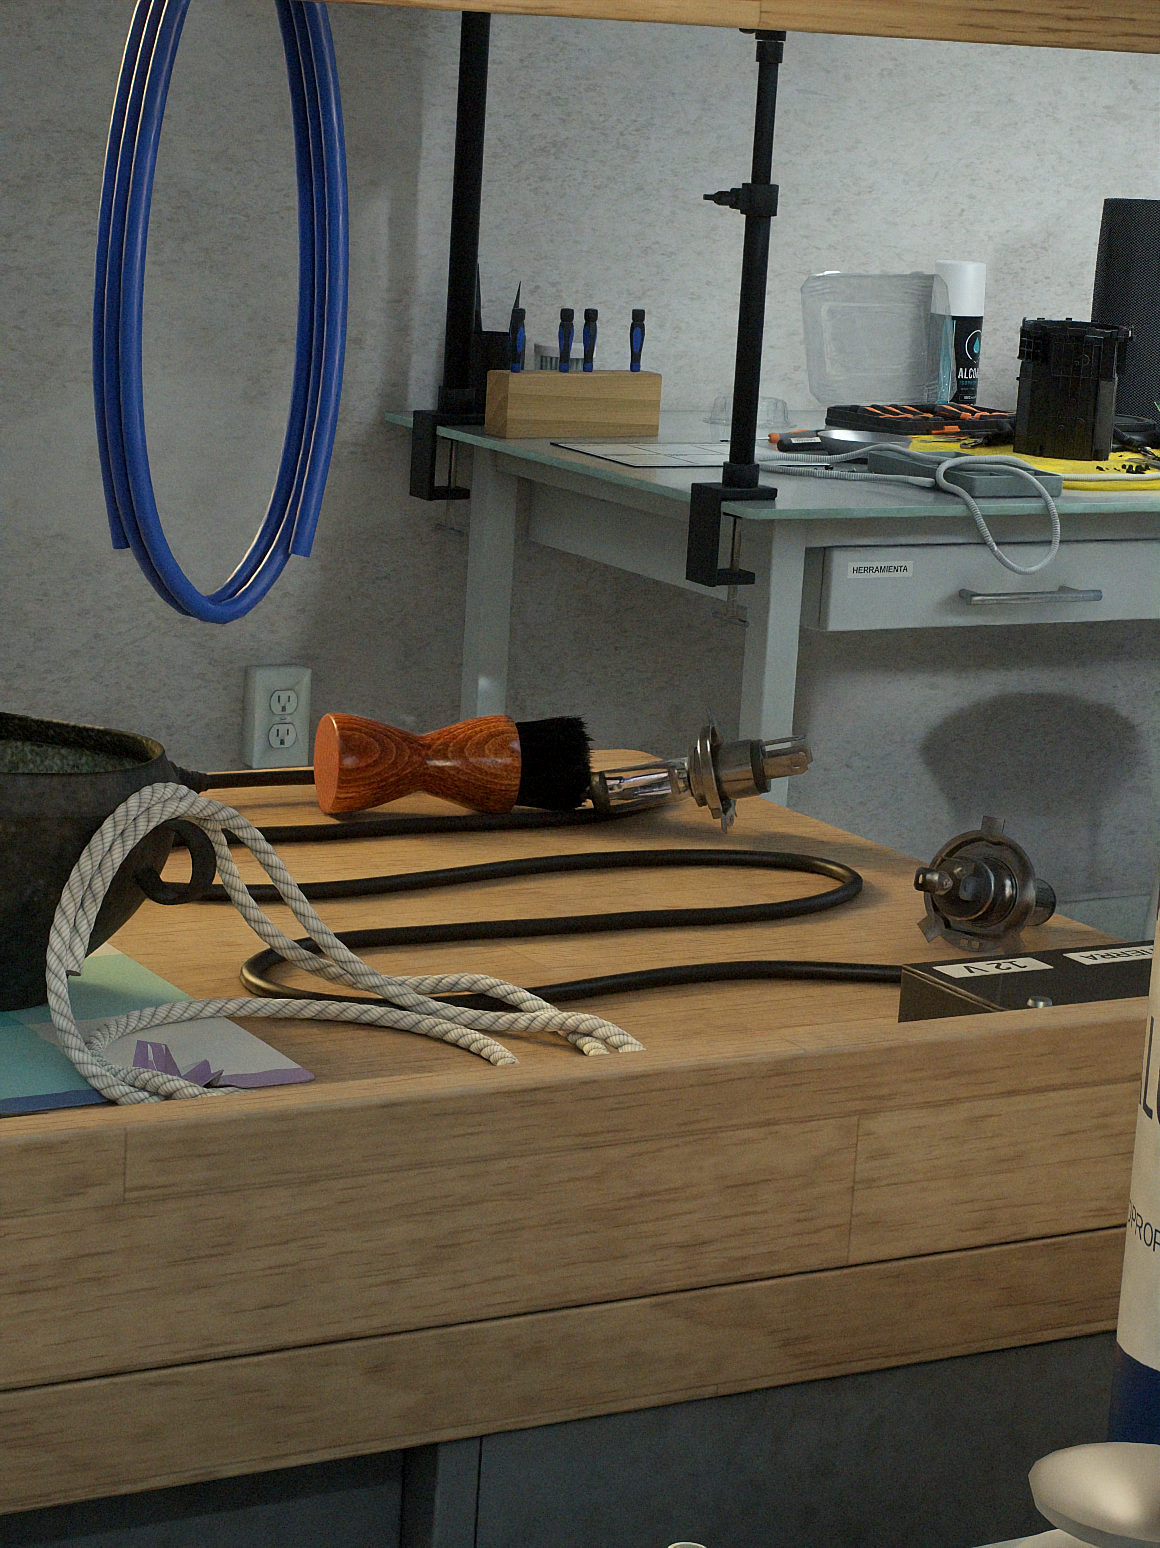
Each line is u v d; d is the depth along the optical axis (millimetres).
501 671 4067
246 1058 1056
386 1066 1060
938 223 4400
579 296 4166
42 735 1146
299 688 4046
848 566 3553
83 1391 804
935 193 4389
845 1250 906
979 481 3575
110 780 1059
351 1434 842
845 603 3562
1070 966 1001
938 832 4598
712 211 4233
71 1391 802
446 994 1142
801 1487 918
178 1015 1086
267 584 895
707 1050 882
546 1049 1087
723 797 1384
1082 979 988
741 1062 878
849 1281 909
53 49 3782
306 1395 834
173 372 3928
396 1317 842
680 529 3788
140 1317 807
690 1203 879
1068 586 3700
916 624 3612
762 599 3528
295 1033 1088
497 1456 868
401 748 1382
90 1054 1012
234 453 3985
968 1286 930
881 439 3888
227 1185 811
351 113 3971
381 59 3976
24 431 3855
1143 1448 525
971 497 3580
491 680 4063
